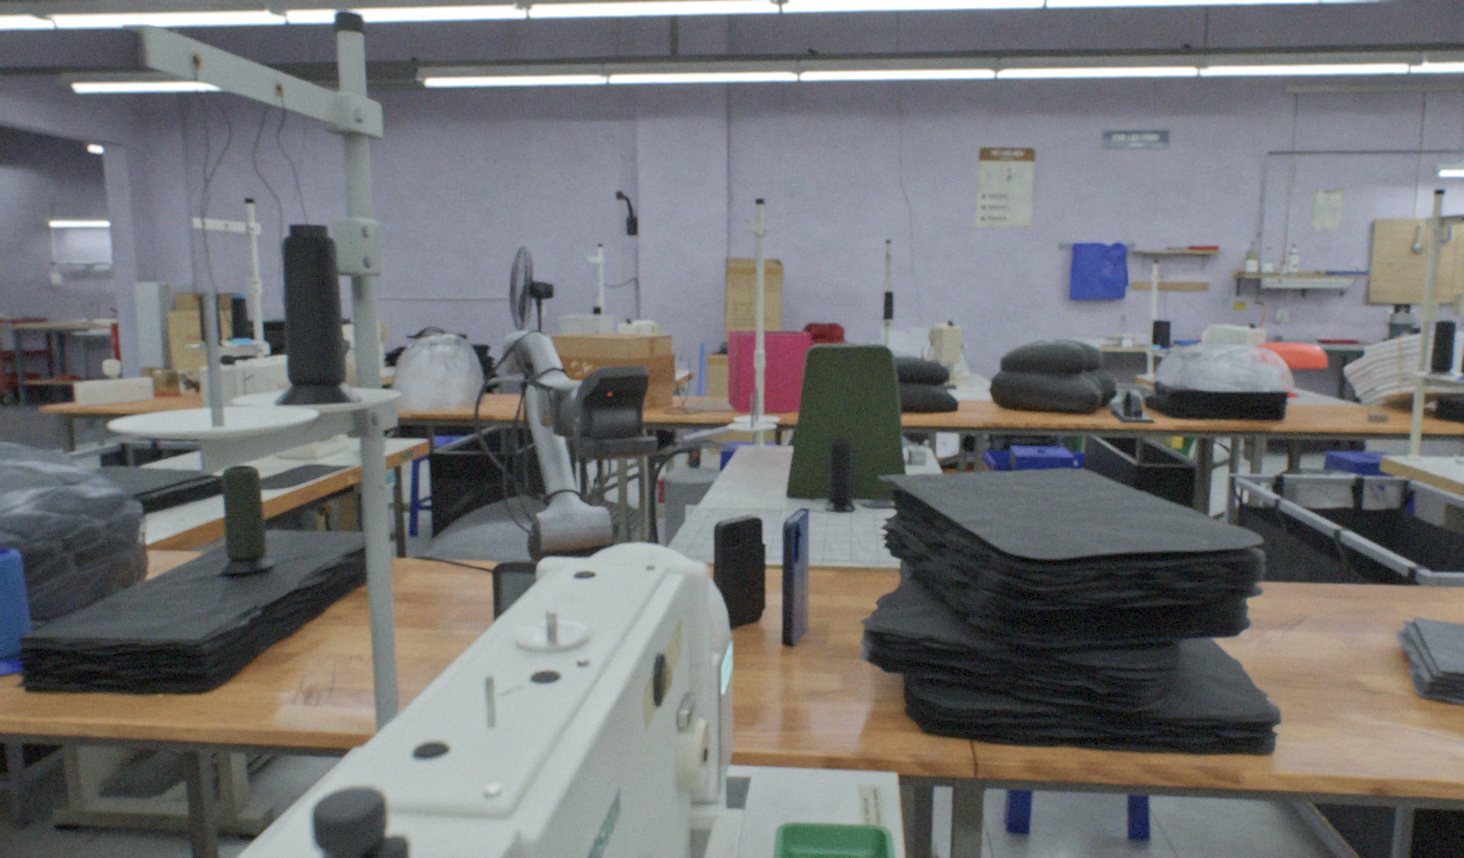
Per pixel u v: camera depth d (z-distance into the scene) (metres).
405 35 7.620
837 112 7.417
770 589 1.511
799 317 7.661
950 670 1.045
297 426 0.771
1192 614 1.015
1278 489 2.512
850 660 1.227
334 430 0.826
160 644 1.110
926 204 7.455
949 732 1.011
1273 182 7.212
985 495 1.237
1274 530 2.309
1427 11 6.960
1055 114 7.281
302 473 2.398
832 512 2.014
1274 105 7.137
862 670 1.195
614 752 0.471
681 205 7.500
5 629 1.167
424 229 7.824
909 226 7.489
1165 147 7.243
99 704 1.089
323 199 7.862
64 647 1.107
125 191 7.708
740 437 7.005
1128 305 7.429
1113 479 4.308
